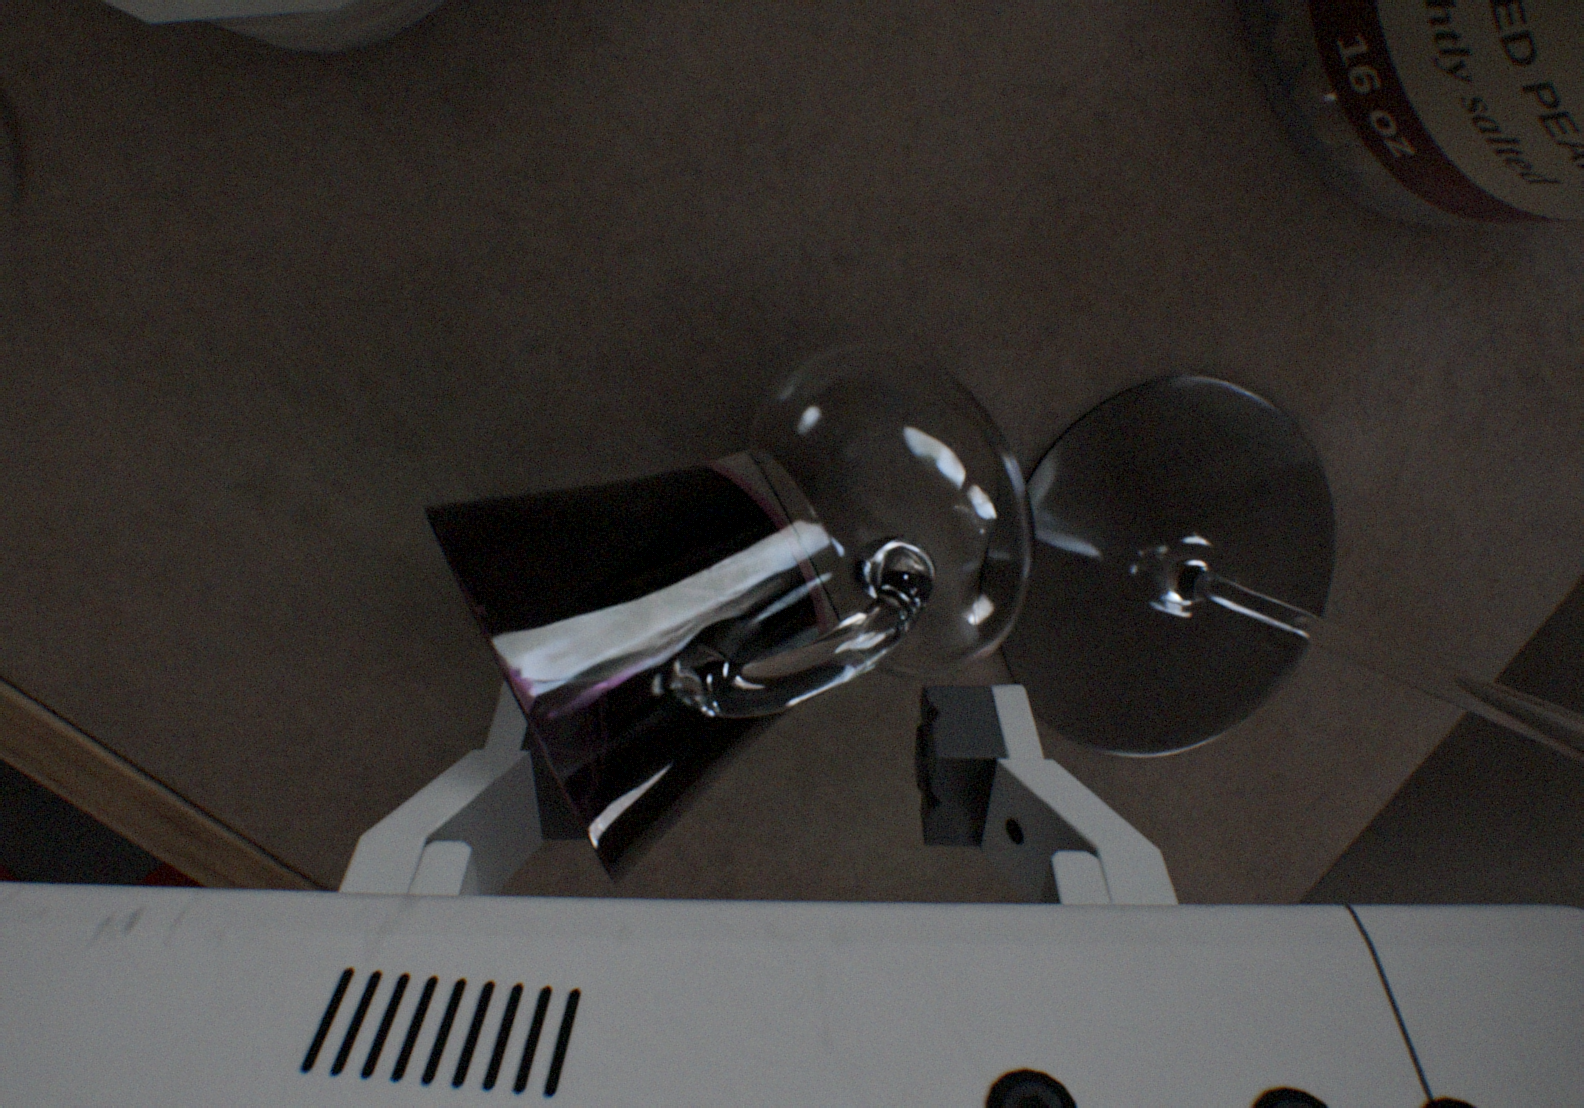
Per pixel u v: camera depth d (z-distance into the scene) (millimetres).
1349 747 251
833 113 189
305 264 171
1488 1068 105
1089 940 116
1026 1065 104
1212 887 249
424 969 111
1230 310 218
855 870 222
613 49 177
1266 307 220
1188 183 209
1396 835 526
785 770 213
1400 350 231
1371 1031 108
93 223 162
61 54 157
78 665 175
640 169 182
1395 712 252
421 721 192
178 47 161
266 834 189
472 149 174
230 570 178
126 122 161
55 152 159
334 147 169
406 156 172
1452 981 113
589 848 205
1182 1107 101
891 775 219
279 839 189
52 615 172
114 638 175
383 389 179
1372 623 245
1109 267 209
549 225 180
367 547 183
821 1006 109
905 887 226
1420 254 227
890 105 191
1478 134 174
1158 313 214
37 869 787
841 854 220
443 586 187
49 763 177
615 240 183
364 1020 106
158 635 177
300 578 181
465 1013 107
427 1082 101
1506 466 246
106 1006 106
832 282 195
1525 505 250
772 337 194
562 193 180
